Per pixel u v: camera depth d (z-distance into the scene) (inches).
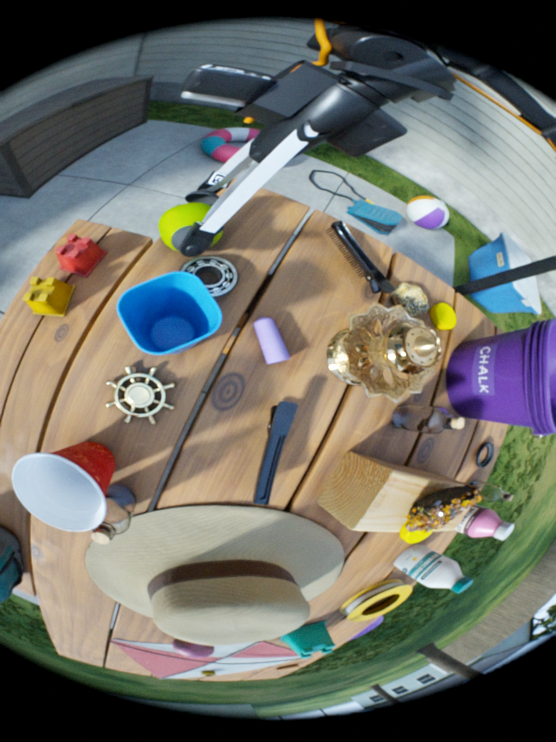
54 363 19.08
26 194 28.55
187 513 10.21
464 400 13.69
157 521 9.75
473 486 7.83
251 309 13.08
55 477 7.29
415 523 8.19
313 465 12.35
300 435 12.07
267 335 11.11
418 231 56.03
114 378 10.09
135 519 9.51
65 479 7.80
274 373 11.95
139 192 37.77
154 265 10.79
